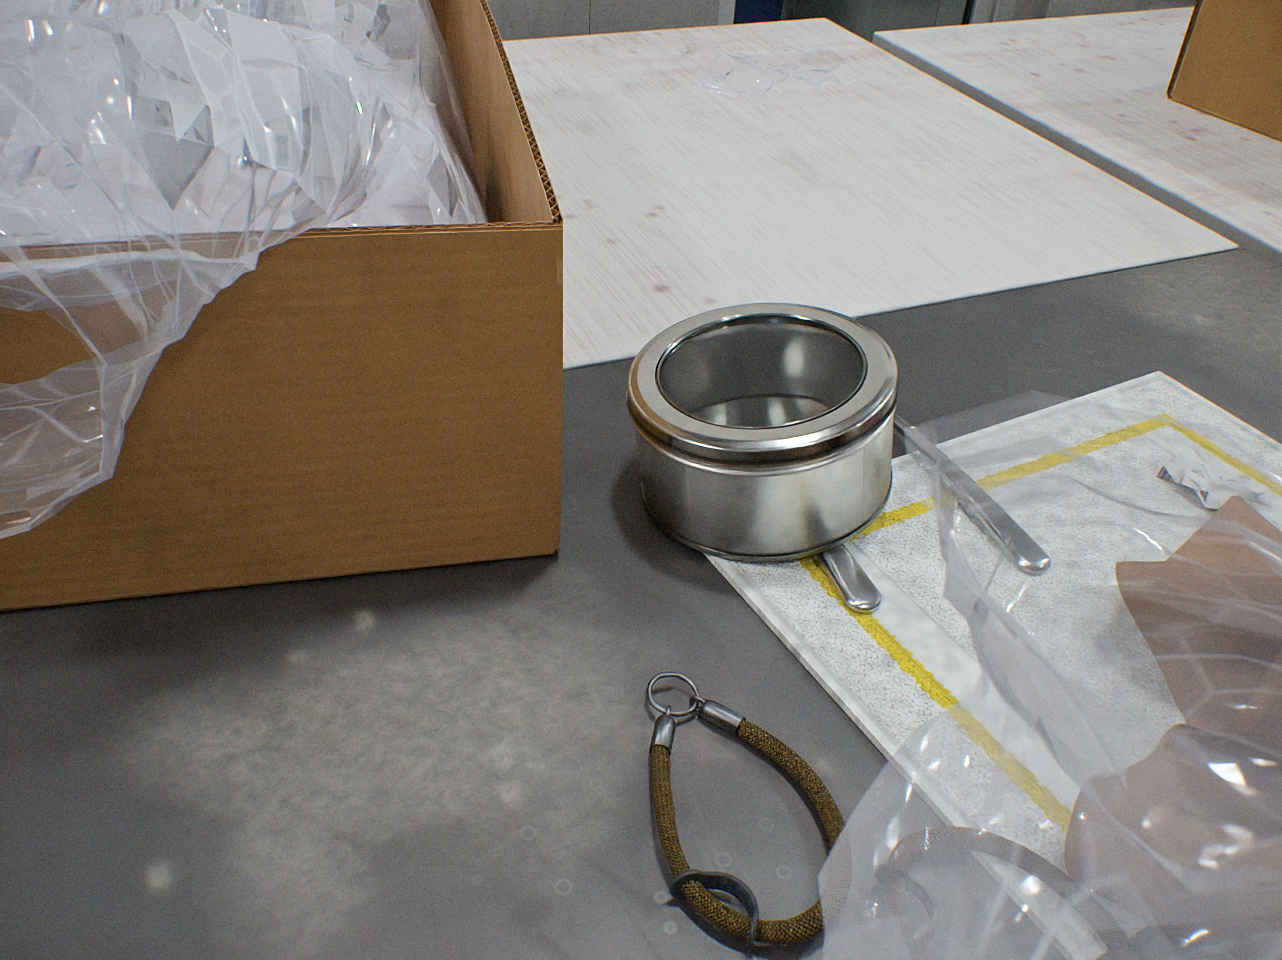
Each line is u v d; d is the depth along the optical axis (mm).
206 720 434
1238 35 1020
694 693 451
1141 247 822
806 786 416
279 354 427
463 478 481
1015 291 756
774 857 399
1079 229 841
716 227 811
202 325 413
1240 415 647
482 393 457
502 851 395
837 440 477
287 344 425
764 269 762
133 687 445
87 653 458
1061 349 697
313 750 426
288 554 485
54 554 460
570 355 661
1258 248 848
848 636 483
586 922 376
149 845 390
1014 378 667
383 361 438
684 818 410
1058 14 2903
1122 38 1258
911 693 459
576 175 873
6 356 404
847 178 896
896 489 567
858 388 499
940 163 932
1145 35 1272
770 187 874
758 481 484
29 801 402
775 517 496
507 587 502
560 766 426
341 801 408
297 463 458
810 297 734
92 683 446
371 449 462
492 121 637
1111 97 1091
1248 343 715
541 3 2359
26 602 471
